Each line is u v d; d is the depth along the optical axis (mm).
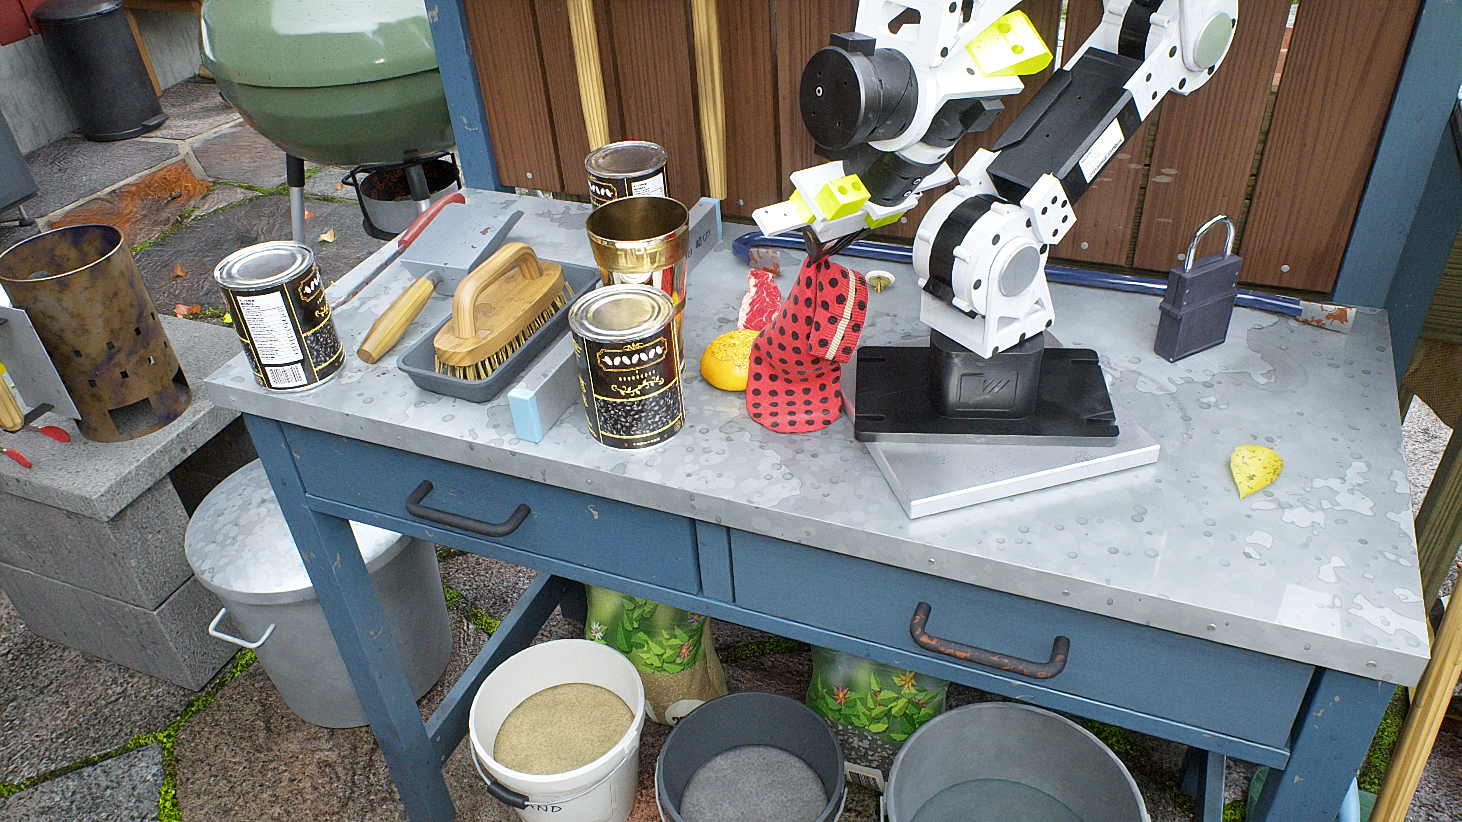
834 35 656
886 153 745
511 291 1065
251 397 1038
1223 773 1364
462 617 1876
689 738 1434
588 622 1625
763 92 1159
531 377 936
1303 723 803
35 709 1767
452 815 1550
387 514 1109
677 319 965
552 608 1746
